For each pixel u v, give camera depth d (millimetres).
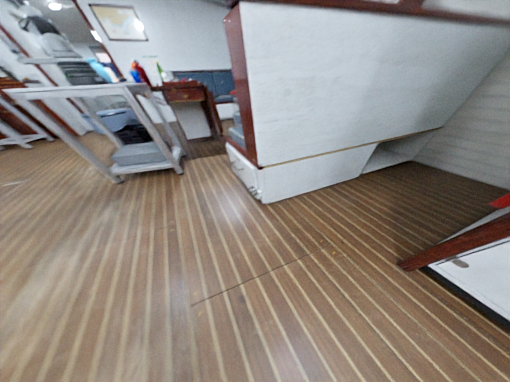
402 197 999
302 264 669
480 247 415
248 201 1028
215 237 802
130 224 900
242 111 615
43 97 791
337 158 932
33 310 569
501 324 488
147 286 621
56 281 651
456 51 692
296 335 486
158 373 433
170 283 627
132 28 2239
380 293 569
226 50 2796
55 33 778
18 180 1394
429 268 609
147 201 1071
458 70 784
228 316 532
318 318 518
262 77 476
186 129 1908
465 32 638
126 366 447
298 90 547
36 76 2226
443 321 499
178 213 960
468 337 467
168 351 468
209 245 764
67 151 1979
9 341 501
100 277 658
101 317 544
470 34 655
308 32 439
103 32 2177
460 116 1057
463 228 787
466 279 475
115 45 2295
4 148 2188
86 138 2444
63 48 805
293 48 453
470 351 444
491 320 497
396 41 555
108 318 541
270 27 401
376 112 776
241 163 942
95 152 1908
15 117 2164
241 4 355
